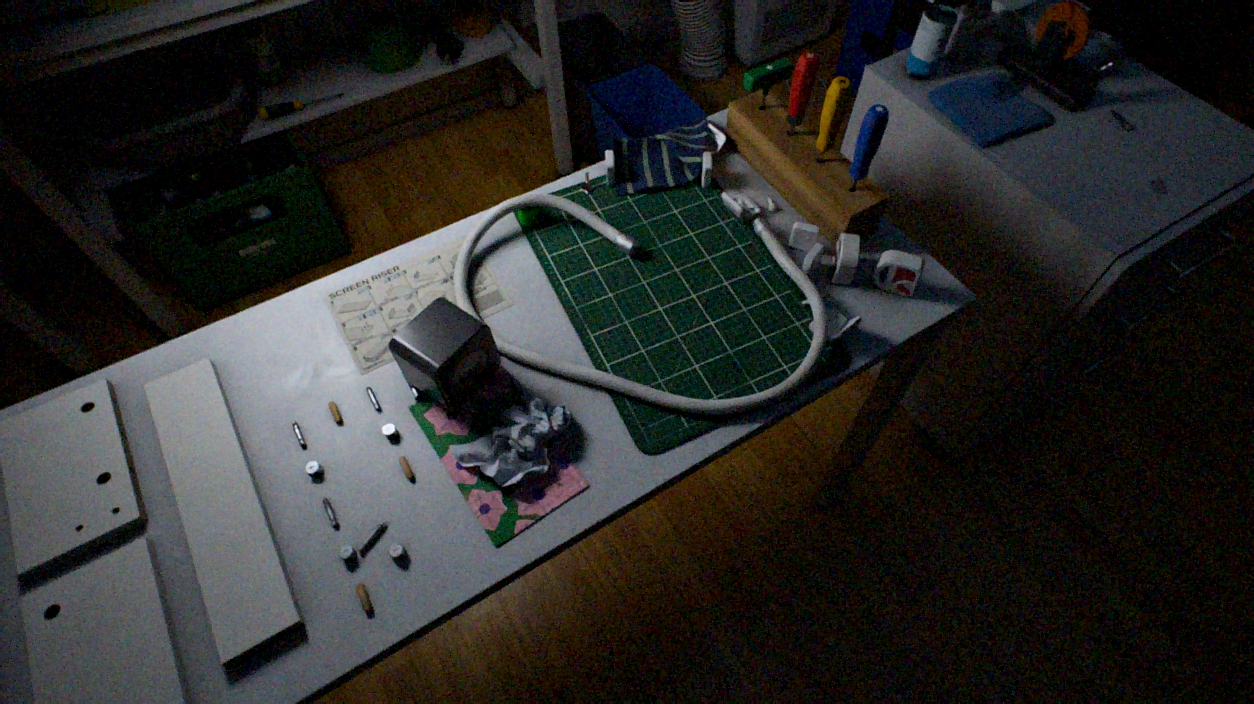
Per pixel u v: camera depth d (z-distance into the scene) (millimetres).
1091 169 1147
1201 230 1144
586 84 1942
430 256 990
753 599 1492
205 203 1682
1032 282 1193
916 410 1636
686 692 1394
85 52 1312
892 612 1479
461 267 954
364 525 777
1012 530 1577
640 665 1421
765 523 1583
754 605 1485
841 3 2574
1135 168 1148
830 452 1680
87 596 720
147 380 879
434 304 826
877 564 1534
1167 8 2693
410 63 1905
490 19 1983
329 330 921
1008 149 1174
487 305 943
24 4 1321
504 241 1007
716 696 1390
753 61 2465
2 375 1794
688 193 1057
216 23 1389
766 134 1029
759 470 1654
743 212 994
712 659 1427
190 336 915
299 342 910
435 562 754
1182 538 1569
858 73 2349
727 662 1424
